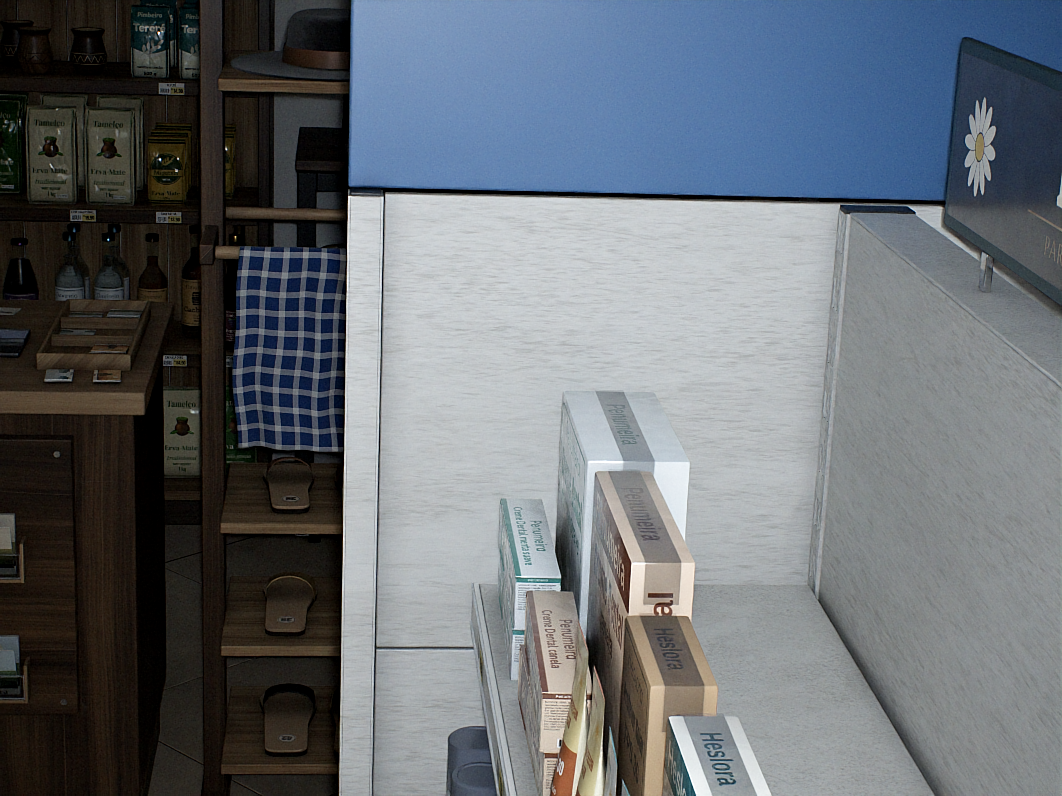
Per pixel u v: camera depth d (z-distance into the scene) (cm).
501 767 147.3
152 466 377.2
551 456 181.2
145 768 370.8
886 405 159.9
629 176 174.1
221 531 352.3
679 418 181.2
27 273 513.3
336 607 377.5
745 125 173.8
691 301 178.2
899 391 156.3
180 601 482.2
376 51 169.2
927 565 148.4
